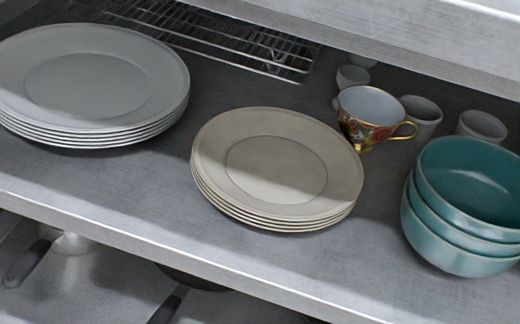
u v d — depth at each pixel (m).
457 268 0.590
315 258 0.621
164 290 0.979
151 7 0.911
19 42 0.765
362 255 0.637
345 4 0.353
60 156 0.673
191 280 0.999
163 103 0.724
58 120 0.666
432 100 0.930
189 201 0.654
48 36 0.794
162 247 0.598
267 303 0.997
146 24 0.866
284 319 0.977
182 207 0.644
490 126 0.851
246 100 0.833
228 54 0.927
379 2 0.347
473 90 0.982
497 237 0.550
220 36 0.968
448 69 0.407
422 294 0.609
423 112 0.859
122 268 0.999
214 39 0.957
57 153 0.676
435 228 0.578
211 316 0.956
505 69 0.350
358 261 0.629
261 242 0.625
